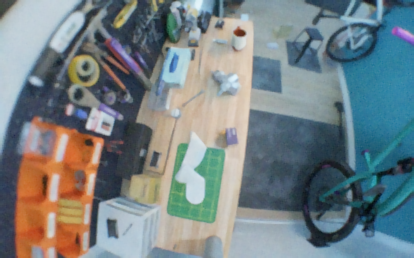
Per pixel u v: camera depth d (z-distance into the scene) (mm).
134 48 573
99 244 407
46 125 251
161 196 623
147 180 545
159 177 624
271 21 2164
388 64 978
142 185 518
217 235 574
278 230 1150
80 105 364
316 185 1488
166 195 624
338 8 2132
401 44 771
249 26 869
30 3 141
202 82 759
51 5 192
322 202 923
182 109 724
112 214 440
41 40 205
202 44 830
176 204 611
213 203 609
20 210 170
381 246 604
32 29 173
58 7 212
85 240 306
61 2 213
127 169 565
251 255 738
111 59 416
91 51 323
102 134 484
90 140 393
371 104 1261
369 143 1257
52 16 208
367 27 954
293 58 1935
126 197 615
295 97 1777
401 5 552
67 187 322
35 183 220
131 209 498
